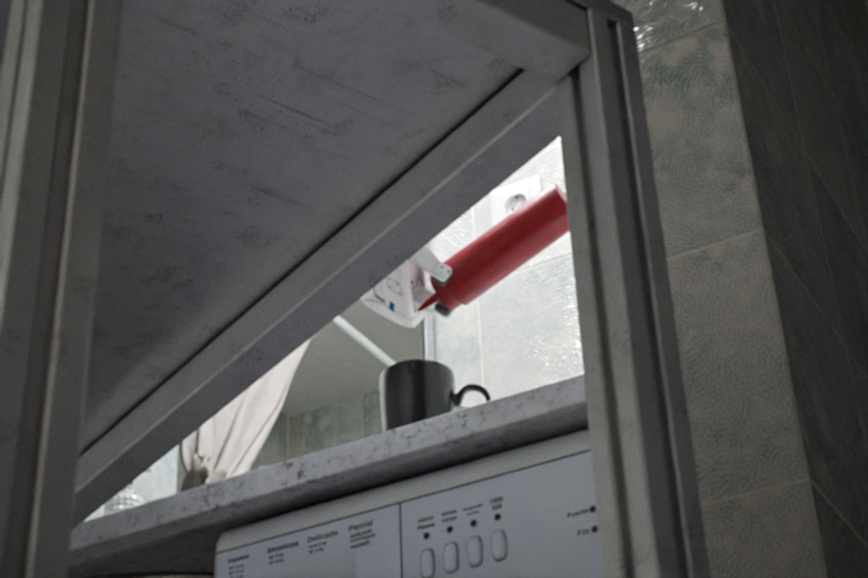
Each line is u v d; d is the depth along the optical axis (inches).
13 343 24.81
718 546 42.38
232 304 50.27
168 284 49.15
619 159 37.01
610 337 34.60
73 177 27.09
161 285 49.18
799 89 59.82
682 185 48.61
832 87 67.71
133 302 49.94
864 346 55.61
